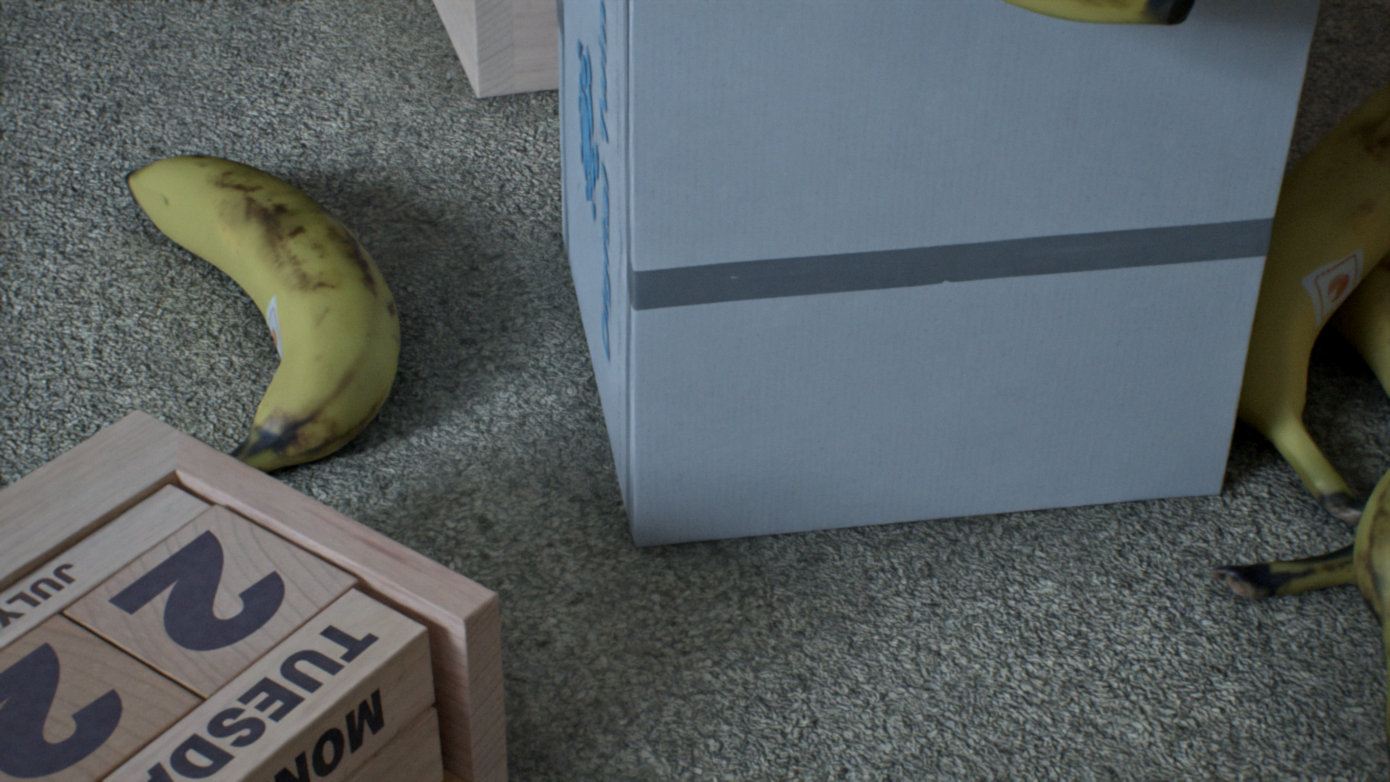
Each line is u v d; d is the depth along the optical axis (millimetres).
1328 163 658
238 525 513
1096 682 562
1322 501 619
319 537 507
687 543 608
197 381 671
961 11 523
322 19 897
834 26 520
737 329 567
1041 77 538
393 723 486
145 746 453
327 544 504
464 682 494
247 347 688
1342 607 589
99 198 767
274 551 505
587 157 636
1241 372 605
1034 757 538
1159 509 624
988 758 537
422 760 499
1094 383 598
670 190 539
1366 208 649
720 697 555
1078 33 532
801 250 556
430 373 677
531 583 592
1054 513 622
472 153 800
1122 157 556
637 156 532
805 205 548
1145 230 570
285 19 896
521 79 837
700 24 514
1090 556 606
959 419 598
